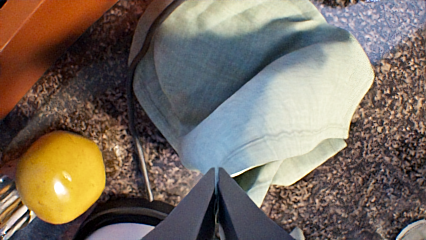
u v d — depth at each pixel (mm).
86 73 327
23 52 235
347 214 352
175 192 356
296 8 298
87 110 338
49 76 331
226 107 182
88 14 277
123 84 328
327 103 241
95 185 310
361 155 333
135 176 354
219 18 274
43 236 387
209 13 273
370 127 325
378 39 301
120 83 328
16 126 348
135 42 310
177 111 316
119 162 351
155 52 286
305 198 349
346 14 298
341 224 356
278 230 84
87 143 315
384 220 352
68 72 328
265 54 285
